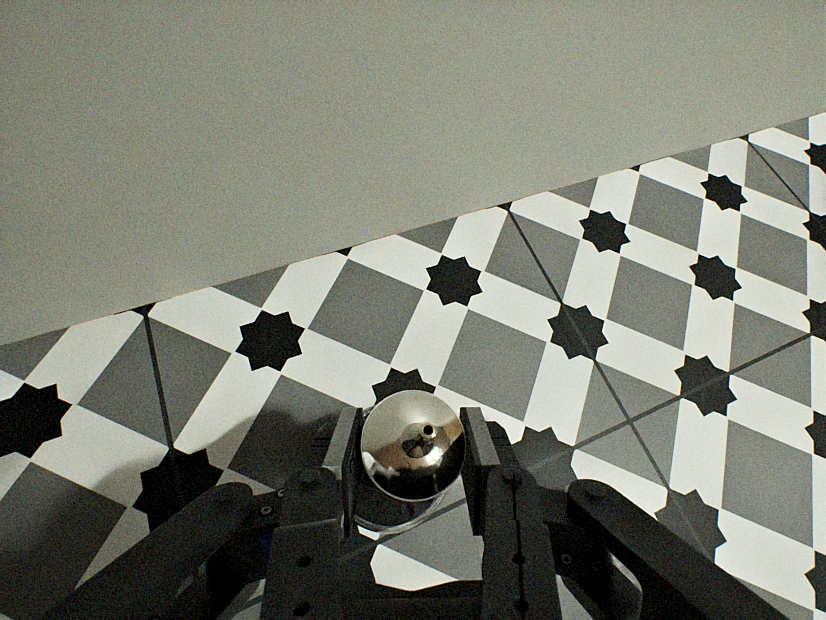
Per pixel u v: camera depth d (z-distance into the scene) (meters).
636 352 0.297
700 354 0.302
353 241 0.298
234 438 0.243
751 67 0.301
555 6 0.190
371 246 0.305
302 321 0.276
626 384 0.286
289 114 0.186
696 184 0.370
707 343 0.307
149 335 0.261
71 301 0.237
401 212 0.289
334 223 0.270
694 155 0.385
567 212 0.340
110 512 0.221
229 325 0.269
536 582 0.069
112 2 0.127
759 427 0.285
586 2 0.195
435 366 0.275
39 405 0.238
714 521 0.257
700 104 0.319
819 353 0.315
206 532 0.086
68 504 0.220
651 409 0.281
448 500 0.243
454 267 0.307
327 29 0.159
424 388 0.268
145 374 0.251
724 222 0.356
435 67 0.194
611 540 0.086
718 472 0.269
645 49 0.240
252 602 0.213
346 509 0.113
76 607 0.069
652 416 0.279
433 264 0.305
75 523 0.218
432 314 0.289
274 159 0.205
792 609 0.242
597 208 0.346
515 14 0.186
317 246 0.286
